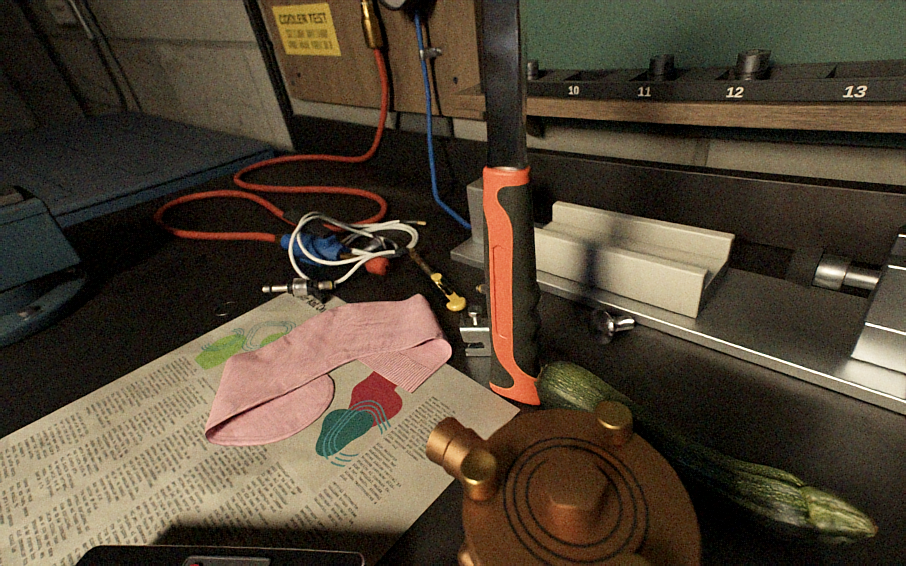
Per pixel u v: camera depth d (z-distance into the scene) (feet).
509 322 1.057
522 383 1.145
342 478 1.074
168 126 4.219
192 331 1.640
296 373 1.362
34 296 1.800
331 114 3.180
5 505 1.158
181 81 4.448
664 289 1.339
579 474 0.601
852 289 1.422
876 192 1.416
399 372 1.320
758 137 1.579
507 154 0.876
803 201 1.529
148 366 1.505
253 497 1.069
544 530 0.590
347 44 2.652
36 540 1.072
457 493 1.012
